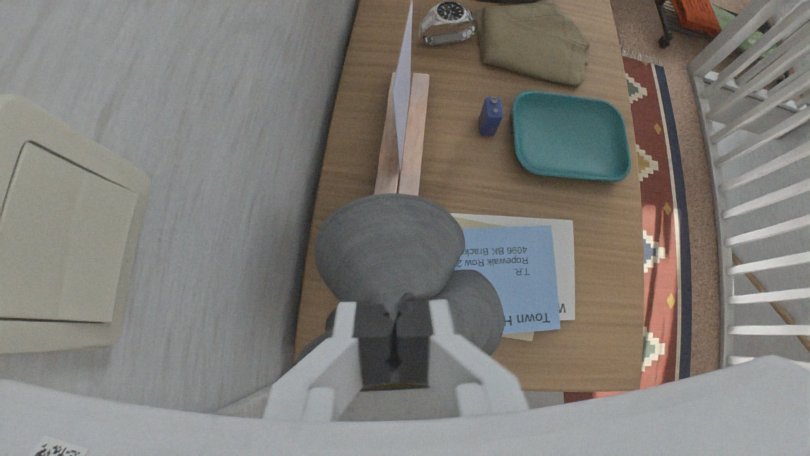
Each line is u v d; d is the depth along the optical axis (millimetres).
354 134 412
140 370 148
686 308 1125
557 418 54
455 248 224
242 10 207
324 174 401
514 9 448
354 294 125
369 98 424
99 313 111
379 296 103
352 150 408
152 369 158
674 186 1237
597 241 382
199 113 185
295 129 345
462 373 77
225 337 240
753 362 59
